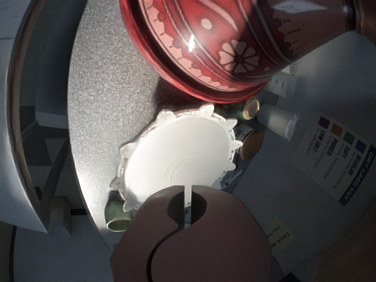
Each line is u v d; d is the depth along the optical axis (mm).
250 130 328
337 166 234
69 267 581
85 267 682
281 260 336
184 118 205
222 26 77
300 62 316
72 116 167
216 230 51
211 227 53
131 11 76
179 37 95
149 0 70
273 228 414
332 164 251
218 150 287
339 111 224
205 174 310
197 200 97
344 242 117
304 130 346
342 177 213
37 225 178
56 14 321
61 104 567
